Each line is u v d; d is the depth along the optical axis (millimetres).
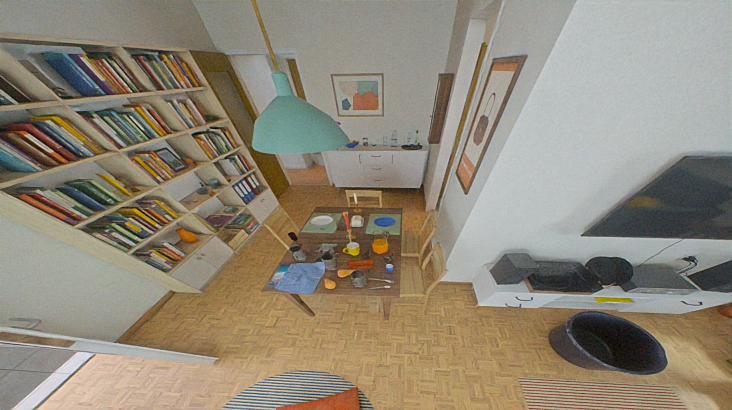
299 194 3814
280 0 2101
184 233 1998
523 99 799
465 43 1656
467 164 1379
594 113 799
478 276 1918
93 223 1528
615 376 1525
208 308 2010
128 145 1503
